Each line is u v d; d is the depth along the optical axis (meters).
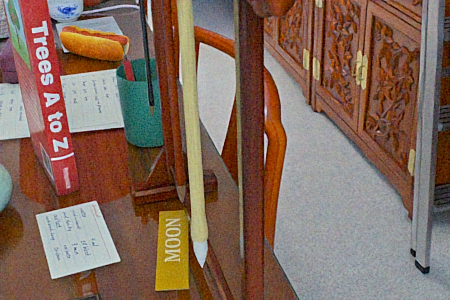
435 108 1.690
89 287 0.694
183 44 0.444
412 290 1.844
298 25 2.827
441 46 1.628
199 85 3.096
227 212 0.802
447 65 1.853
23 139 0.983
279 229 2.113
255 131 0.417
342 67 2.469
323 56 2.630
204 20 3.894
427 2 1.633
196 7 4.113
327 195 2.269
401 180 2.142
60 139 0.799
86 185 0.867
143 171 0.892
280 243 2.051
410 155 2.053
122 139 0.972
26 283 0.703
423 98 1.732
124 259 0.732
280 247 2.034
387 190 2.281
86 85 1.127
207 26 3.801
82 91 1.107
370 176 2.363
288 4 0.323
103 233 0.763
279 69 3.224
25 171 0.903
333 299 1.826
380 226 2.106
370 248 2.012
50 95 0.768
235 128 1.327
